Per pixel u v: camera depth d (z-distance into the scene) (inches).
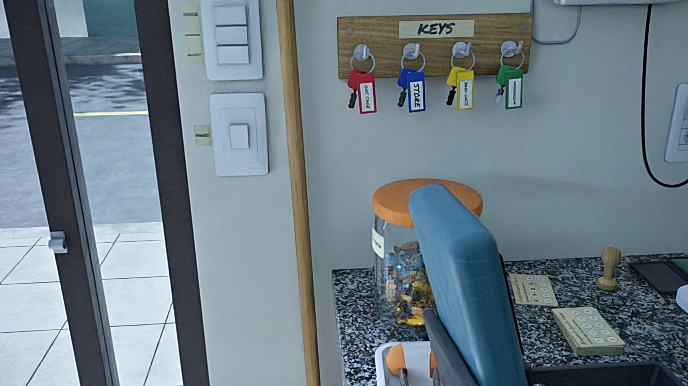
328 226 36.58
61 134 33.71
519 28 32.73
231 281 37.34
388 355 27.46
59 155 34.08
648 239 38.68
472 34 32.62
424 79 32.29
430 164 35.72
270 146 34.55
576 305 33.31
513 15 32.48
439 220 11.78
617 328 31.26
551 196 37.08
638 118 35.76
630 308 32.99
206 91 33.18
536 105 34.98
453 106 34.60
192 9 31.64
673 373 26.17
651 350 29.53
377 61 32.73
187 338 38.86
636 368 26.70
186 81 32.91
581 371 26.52
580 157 36.33
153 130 34.01
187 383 40.04
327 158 35.08
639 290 34.72
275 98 33.62
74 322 37.81
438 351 14.26
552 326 31.47
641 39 34.13
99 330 38.56
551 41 33.55
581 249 38.54
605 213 37.78
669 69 34.87
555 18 33.33
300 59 32.99
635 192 37.44
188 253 36.80
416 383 27.21
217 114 33.35
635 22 33.77
